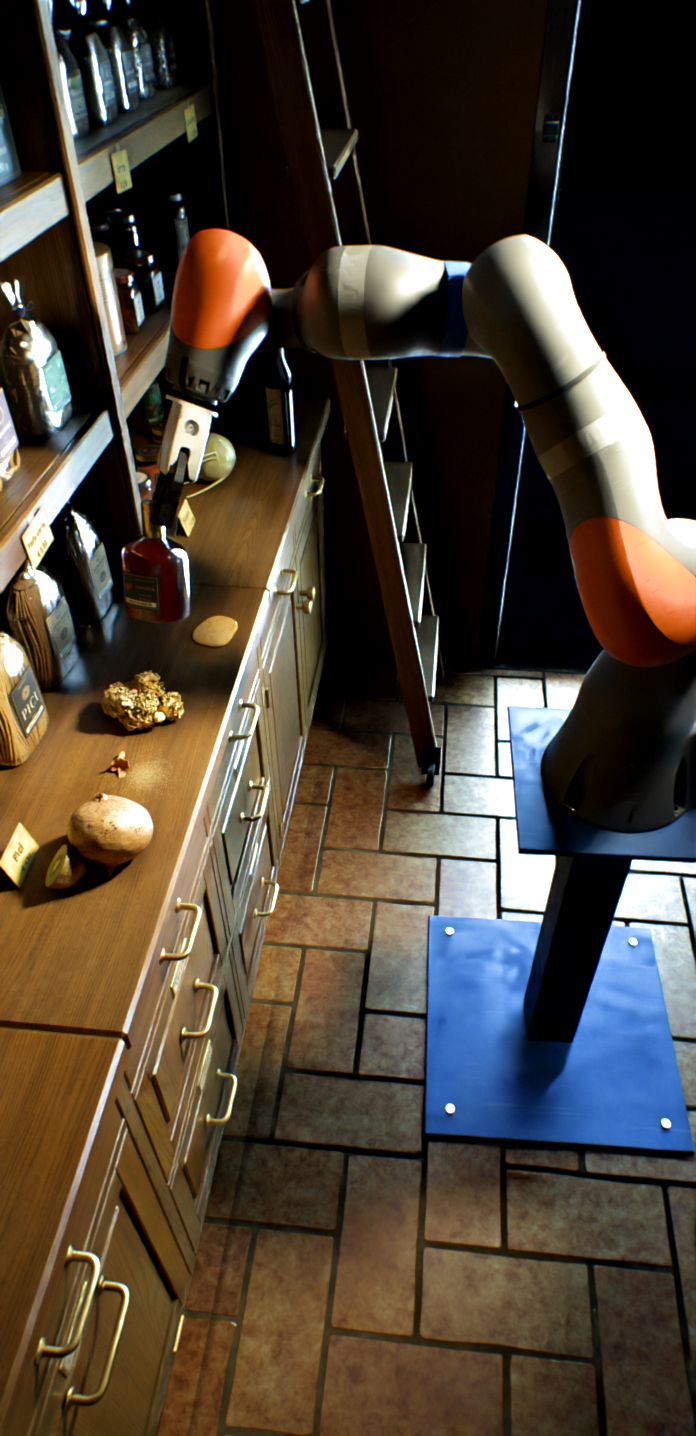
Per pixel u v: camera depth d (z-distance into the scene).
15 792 1.251
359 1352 1.515
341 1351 1.516
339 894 2.229
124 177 1.400
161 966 1.207
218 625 1.534
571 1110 1.809
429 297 1.129
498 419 2.335
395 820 2.411
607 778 1.308
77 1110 0.916
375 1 1.779
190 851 1.203
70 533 1.437
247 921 1.819
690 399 4.527
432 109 1.891
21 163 1.187
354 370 1.759
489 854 2.322
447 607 2.755
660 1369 1.496
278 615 1.924
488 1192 1.705
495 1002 1.990
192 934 1.223
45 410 1.287
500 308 1.033
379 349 1.152
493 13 1.774
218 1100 1.653
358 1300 1.572
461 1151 1.762
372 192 2.008
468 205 2.007
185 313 1.162
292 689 2.203
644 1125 1.786
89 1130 0.901
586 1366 1.500
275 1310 1.561
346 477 2.491
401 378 2.287
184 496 1.895
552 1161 1.748
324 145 1.685
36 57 1.106
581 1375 1.490
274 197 2.035
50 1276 0.810
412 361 2.255
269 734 1.914
